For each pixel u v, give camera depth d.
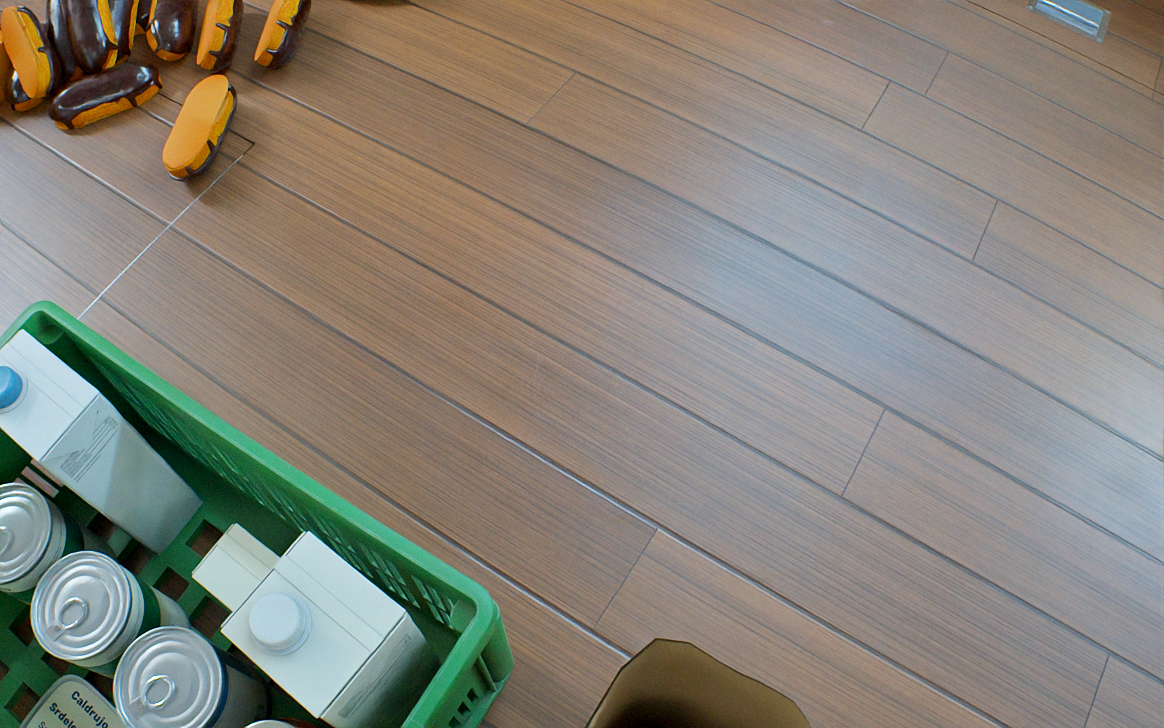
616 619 0.650
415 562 0.477
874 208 0.844
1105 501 0.691
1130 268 0.814
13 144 0.899
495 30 0.971
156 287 0.798
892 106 0.917
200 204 0.847
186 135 0.843
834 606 0.653
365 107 0.911
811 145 0.885
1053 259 0.817
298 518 0.611
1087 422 0.728
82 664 0.524
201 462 0.678
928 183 0.862
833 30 0.979
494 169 0.865
